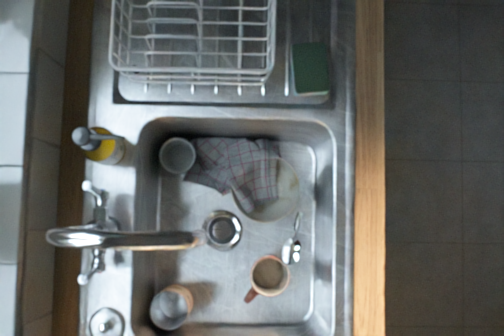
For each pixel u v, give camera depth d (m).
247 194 1.084
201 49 0.997
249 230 1.131
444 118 1.905
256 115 0.979
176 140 1.094
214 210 1.134
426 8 1.944
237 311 1.115
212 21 1.003
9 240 0.789
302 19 1.003
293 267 1.123
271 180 1.120
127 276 0.951
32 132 0.851
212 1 1.006
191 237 0.658
